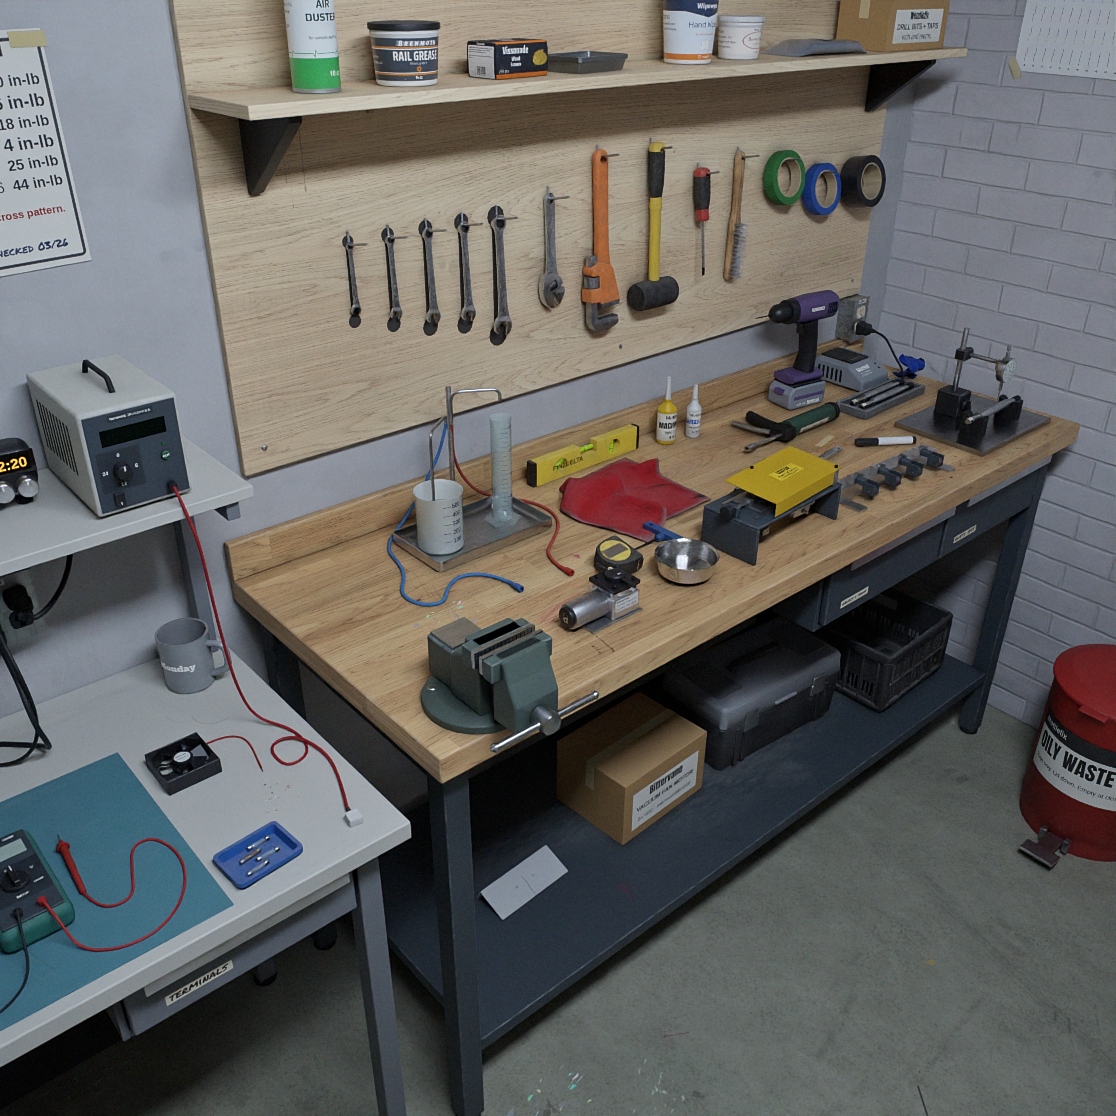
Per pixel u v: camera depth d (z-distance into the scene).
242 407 1.679
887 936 2.264
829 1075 1.980
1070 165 2.338
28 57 1.315
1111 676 2.365
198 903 1.307
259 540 1.791
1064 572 2.664
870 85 2.393
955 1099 1.937
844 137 2.414
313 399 1.759
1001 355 2.606
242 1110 1.914
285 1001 2.116
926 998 2.128
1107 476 2.501
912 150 2.609
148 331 1.552
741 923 2.294
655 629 1.668
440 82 1.573
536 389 2.108
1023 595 2.774
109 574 1.658
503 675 1.361
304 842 1.401
